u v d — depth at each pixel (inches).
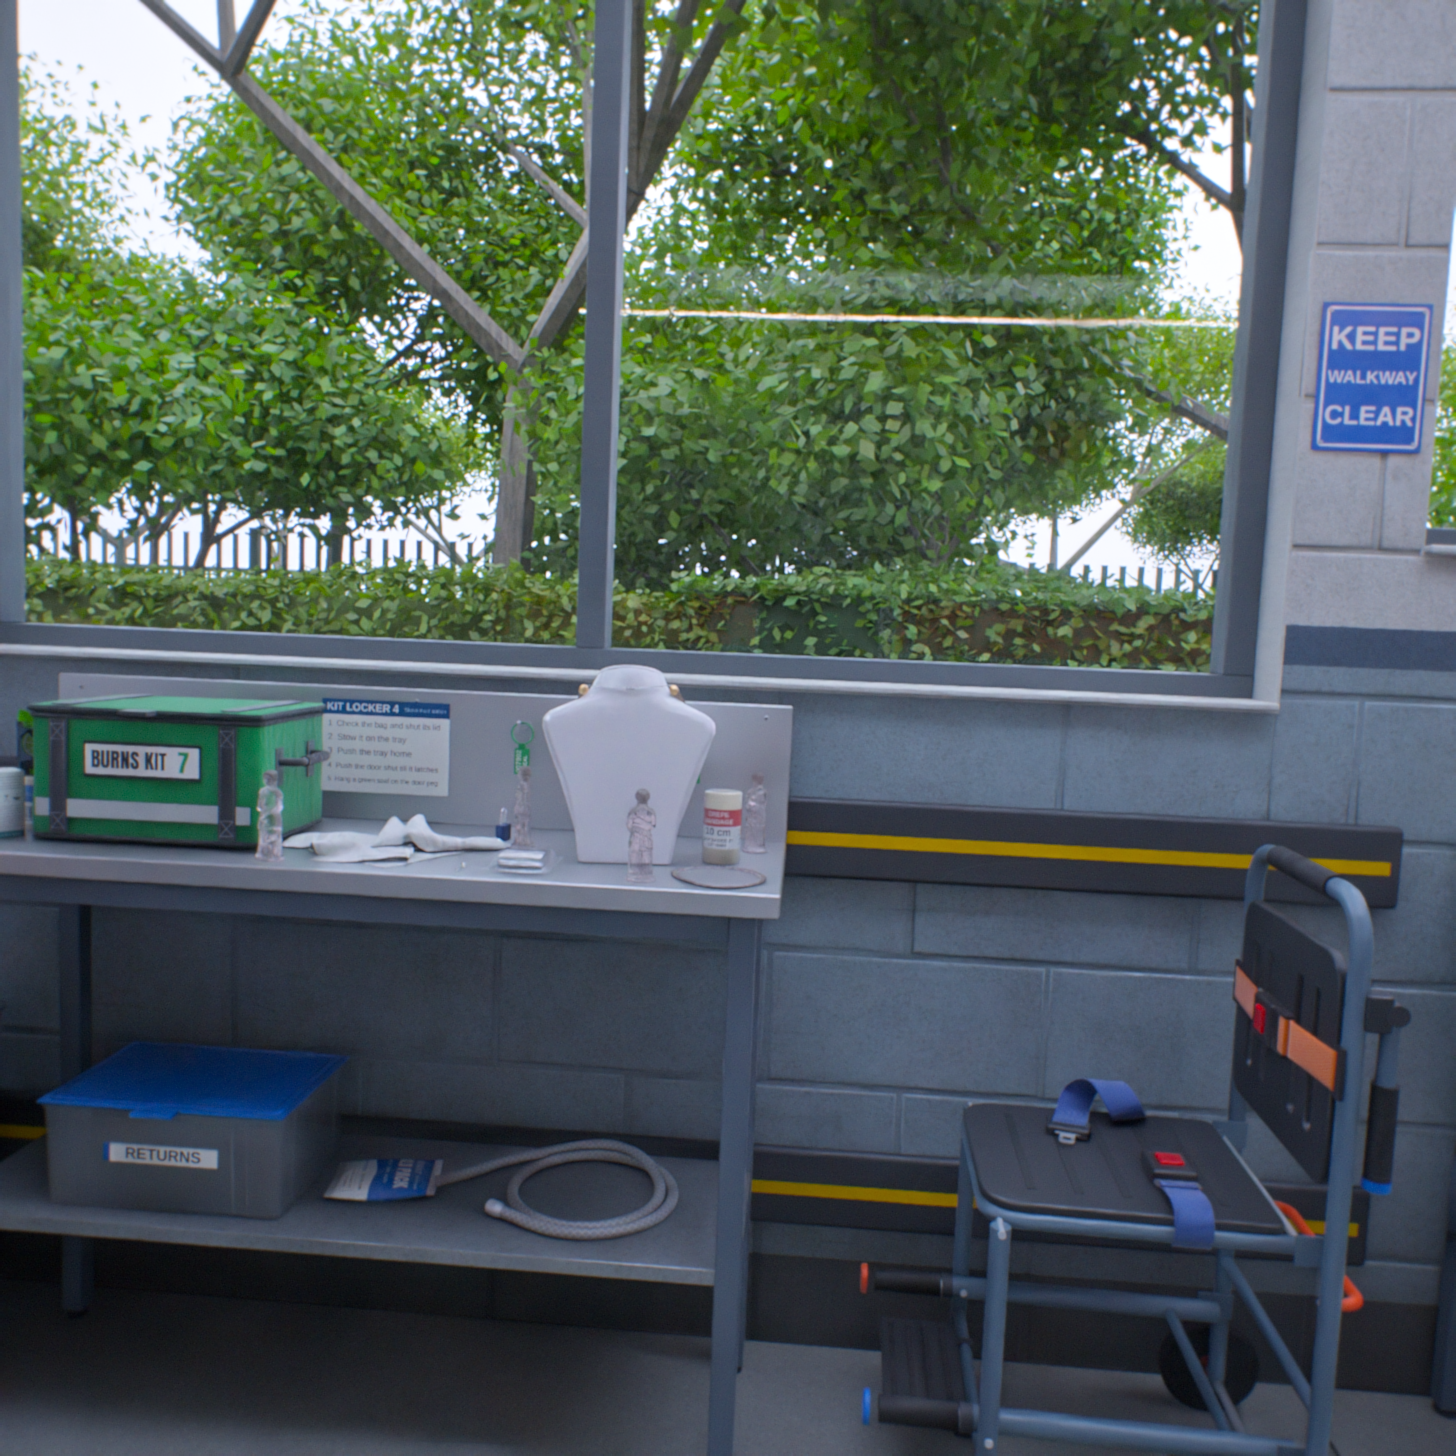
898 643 238.37
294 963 78.63
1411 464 70.94
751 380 292.90
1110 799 73.92
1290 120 73.55
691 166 353.33
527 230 413.43
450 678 76.29
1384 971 73.58
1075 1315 76.80
